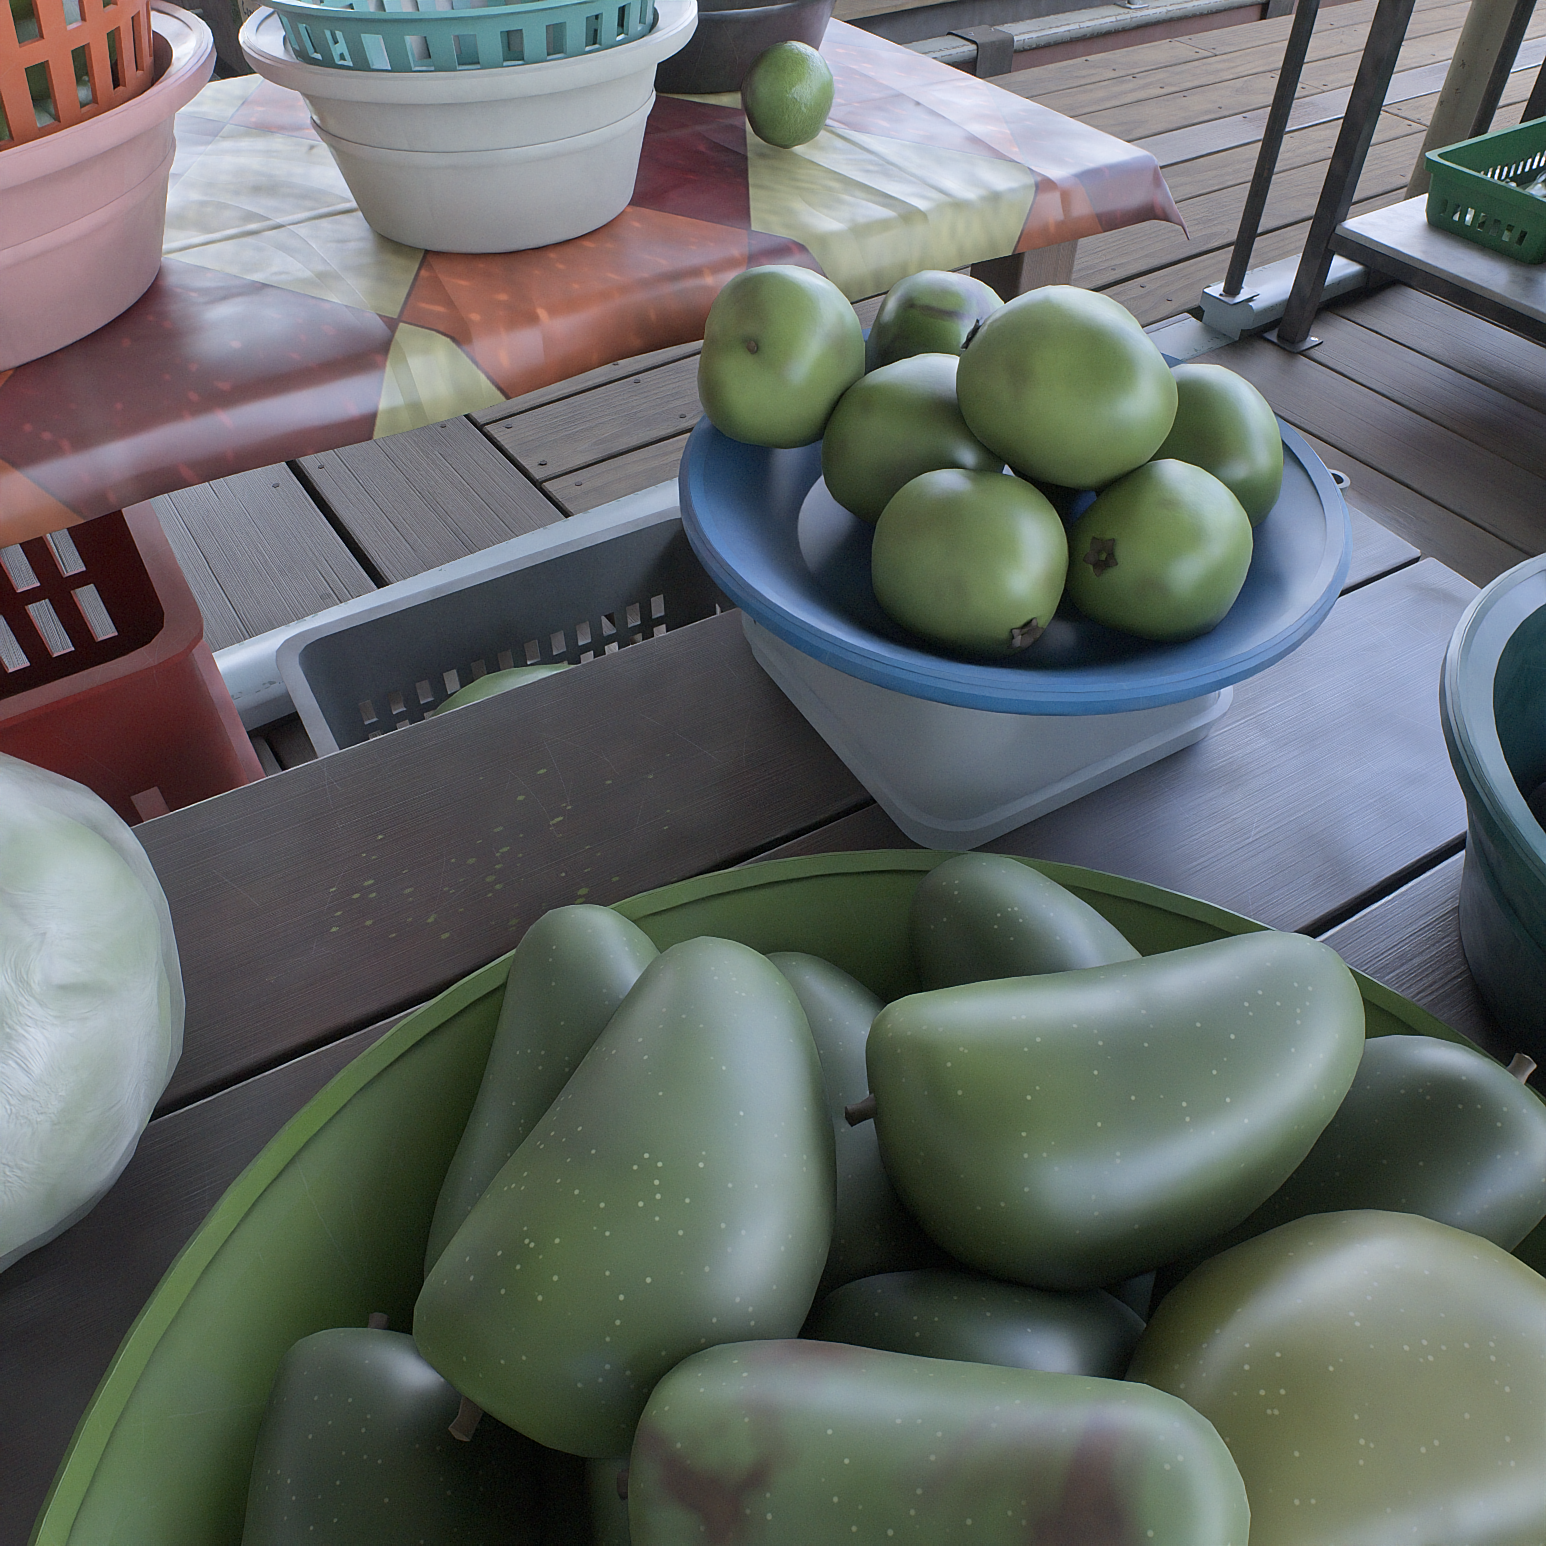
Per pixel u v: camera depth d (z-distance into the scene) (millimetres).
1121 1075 243
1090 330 362
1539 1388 207
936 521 369
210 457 417
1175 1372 221
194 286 470
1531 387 1530
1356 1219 241
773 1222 235
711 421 437
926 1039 250
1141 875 432
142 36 409
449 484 1358
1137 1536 168
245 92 641
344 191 538
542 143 450
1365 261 1460
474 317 450
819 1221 246
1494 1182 263
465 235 476
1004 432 378
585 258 486
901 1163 250
